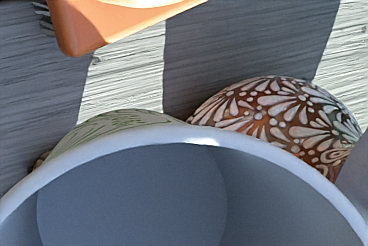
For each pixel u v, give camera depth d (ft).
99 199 0.856
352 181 1.323
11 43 1.546
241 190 0.806
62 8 1.433
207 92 1.808
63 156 0.502
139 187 0.858
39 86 1.596
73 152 0.502
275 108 1.613
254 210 0.781
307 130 1.597
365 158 1.320
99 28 1.473
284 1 1.862
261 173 0.675
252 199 0.777
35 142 1.618
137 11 1.506
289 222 0.685
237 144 0.510
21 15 1.544
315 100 1.658
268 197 0.717
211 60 1.794
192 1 1.564
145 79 1.717
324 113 1.643
